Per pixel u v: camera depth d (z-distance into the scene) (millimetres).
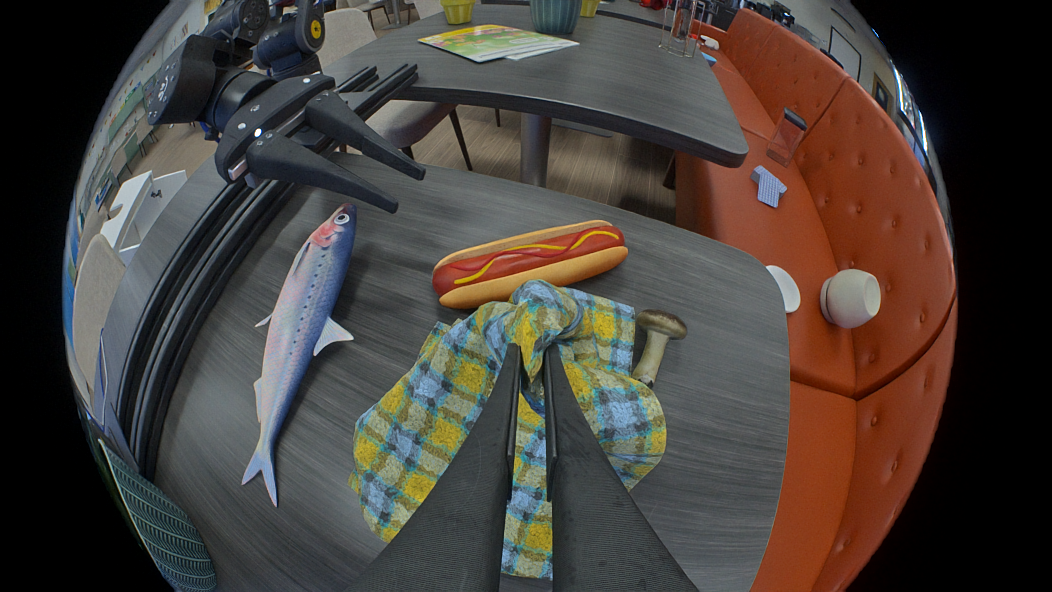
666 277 257
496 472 60
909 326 305
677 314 238
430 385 166
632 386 124
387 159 226
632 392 121
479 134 1695
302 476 171
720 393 202
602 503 51
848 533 224
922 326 242
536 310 118
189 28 2042
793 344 534
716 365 214
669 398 203
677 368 214
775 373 207
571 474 59
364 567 142
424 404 165
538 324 112
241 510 148
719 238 687
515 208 298
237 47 161
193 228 265
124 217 693
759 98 1307
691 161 913
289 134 213
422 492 155
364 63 573
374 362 218
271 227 294
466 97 463
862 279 416
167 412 176
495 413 78
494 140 1658
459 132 1315
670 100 453
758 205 762
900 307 357
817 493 351
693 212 793
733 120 439
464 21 741
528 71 492
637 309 241
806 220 747
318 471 174
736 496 160
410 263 264
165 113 110
